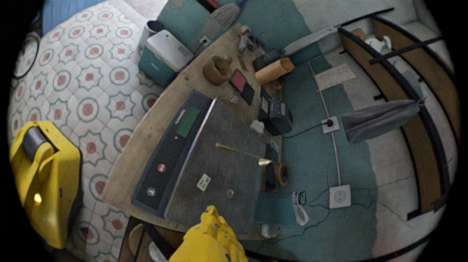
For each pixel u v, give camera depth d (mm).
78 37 494
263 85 771
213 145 315
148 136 258
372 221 218
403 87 199
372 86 473
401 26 196
